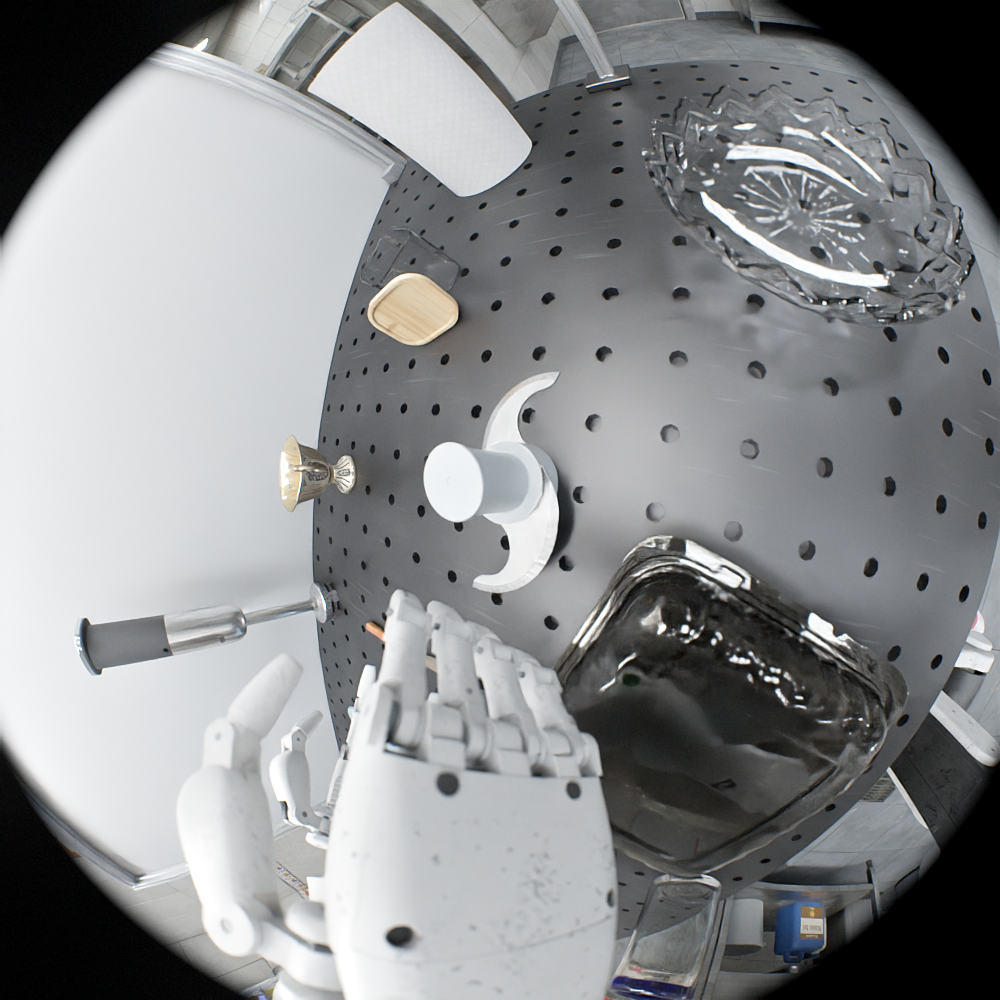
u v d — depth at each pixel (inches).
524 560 8.11
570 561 8.82
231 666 13.42
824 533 4.58
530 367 8.84
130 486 7.90
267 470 14.90
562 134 7.27
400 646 3.26
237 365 11.81
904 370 2.83
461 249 10.39
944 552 2.22
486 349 9.75
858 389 3.81
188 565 11.17
